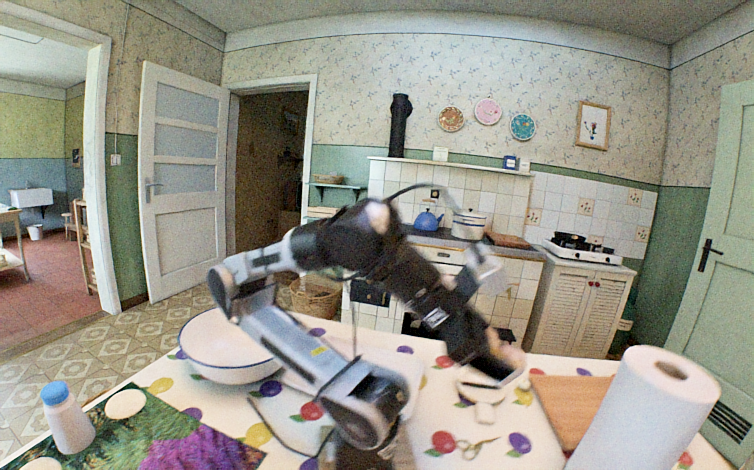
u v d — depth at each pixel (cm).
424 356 64.9
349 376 33.3
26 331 130.3
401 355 63.0
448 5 187.8
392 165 219.7
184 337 50.0
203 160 243.8
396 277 26.8
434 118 216.4
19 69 233.5
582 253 163.8
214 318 60.5
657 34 142.6
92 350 135.2
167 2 171.9
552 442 37.7
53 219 366.7
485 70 197.7
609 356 175.5
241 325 40.3
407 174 218.0
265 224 394.9
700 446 29.2
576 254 163.9
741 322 82.9
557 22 172.5
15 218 179.3
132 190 187.6
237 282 38.6
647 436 20.9
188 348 49.8
